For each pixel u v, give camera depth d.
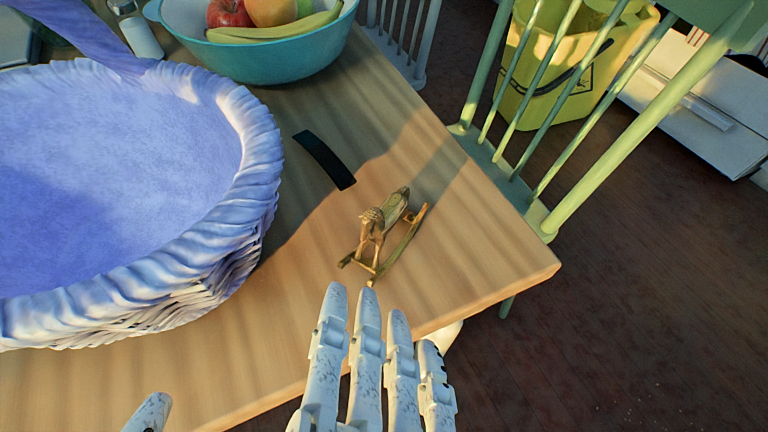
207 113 0.271
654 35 0.446
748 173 1.293
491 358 0.969
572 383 0.929
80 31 0.220
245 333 0.272
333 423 0.125
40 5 0.196
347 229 0.327
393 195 0.283
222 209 0.187
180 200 0.340
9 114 0.275
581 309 1.046
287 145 0.395
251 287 0.294
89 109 0.293
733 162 1.242
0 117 0.273
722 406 0.891
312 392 0.131
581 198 0.588
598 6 1.230
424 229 0.325
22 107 0.276
